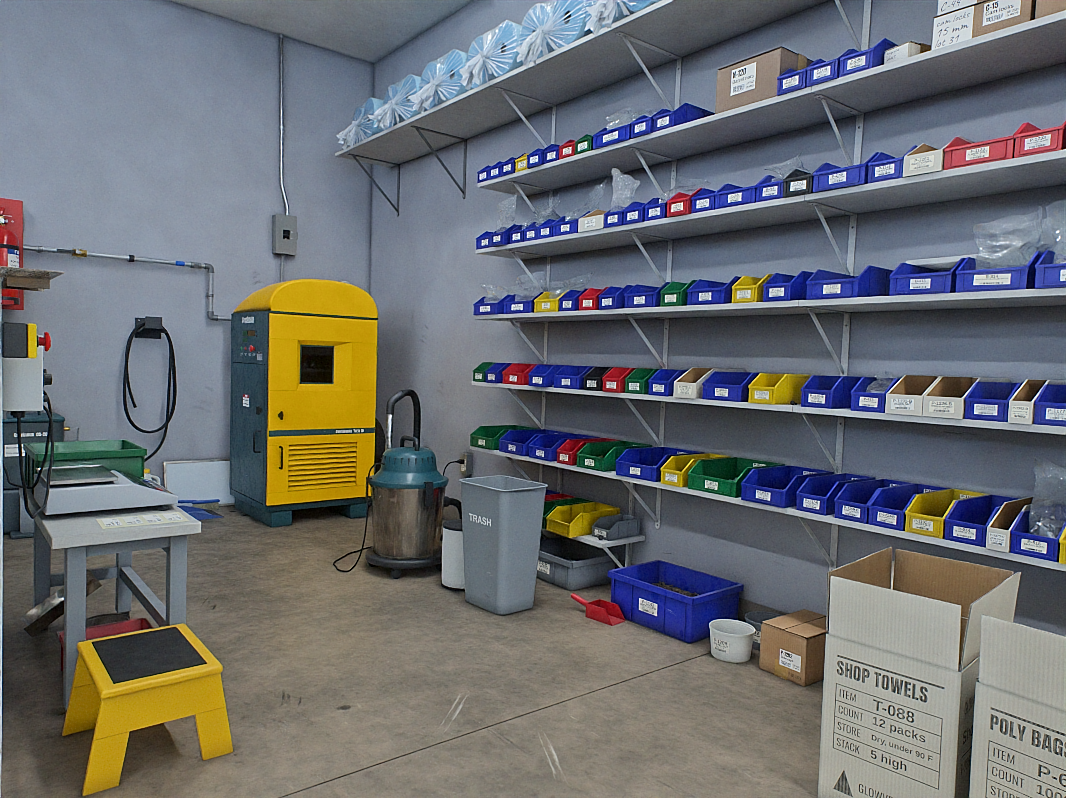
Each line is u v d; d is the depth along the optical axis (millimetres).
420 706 2159
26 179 4149
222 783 1750
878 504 2258
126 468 2553
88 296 4361
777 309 2567
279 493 4291
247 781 1760
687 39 2986
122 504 2244
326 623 2795
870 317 2532
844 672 1719
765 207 2511
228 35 4737
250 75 4833
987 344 2256
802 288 2466
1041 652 1417
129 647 1930
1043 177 2038
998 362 2233
